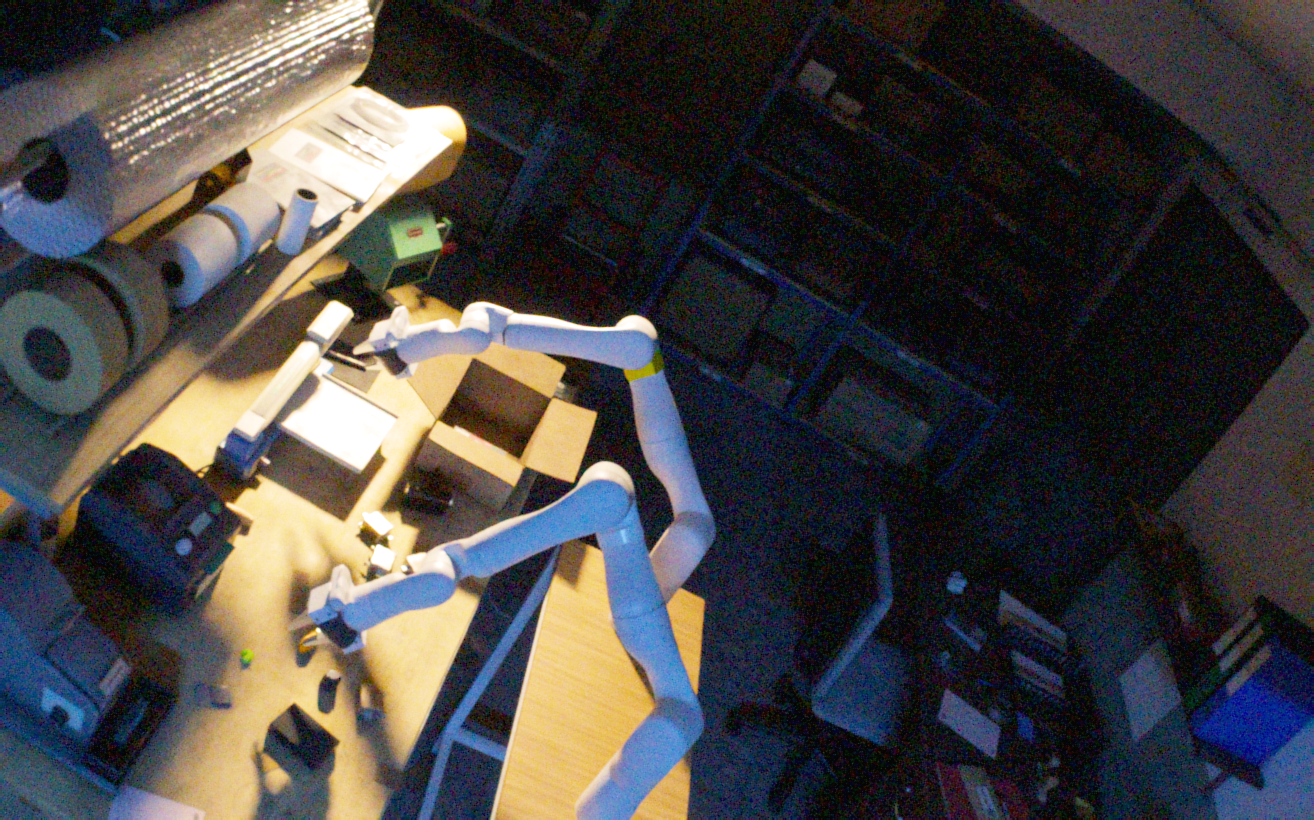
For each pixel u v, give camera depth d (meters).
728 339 5.390
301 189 1.748
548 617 2.350
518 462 2.736
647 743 1.831
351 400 2.499
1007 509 4.805
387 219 2.726
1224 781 2.549
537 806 1.953
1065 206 4.983
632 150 5.494
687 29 5.154
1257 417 3.237
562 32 4.766
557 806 1.975
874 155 5.279
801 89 4.708
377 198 2.059
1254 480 3.102
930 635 3.290
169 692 1.705
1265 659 2.283
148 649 1.819
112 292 1.281
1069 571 4.138
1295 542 2.767
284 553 2.151
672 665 1.840
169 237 1.489
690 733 1.823
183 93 1.349
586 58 4.690
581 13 4.712
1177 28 3.794
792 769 3.528
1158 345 4.309
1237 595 2.920
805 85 4.730
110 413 1.320
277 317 2.715
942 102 5.090
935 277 4.996
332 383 2.511
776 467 5.137
